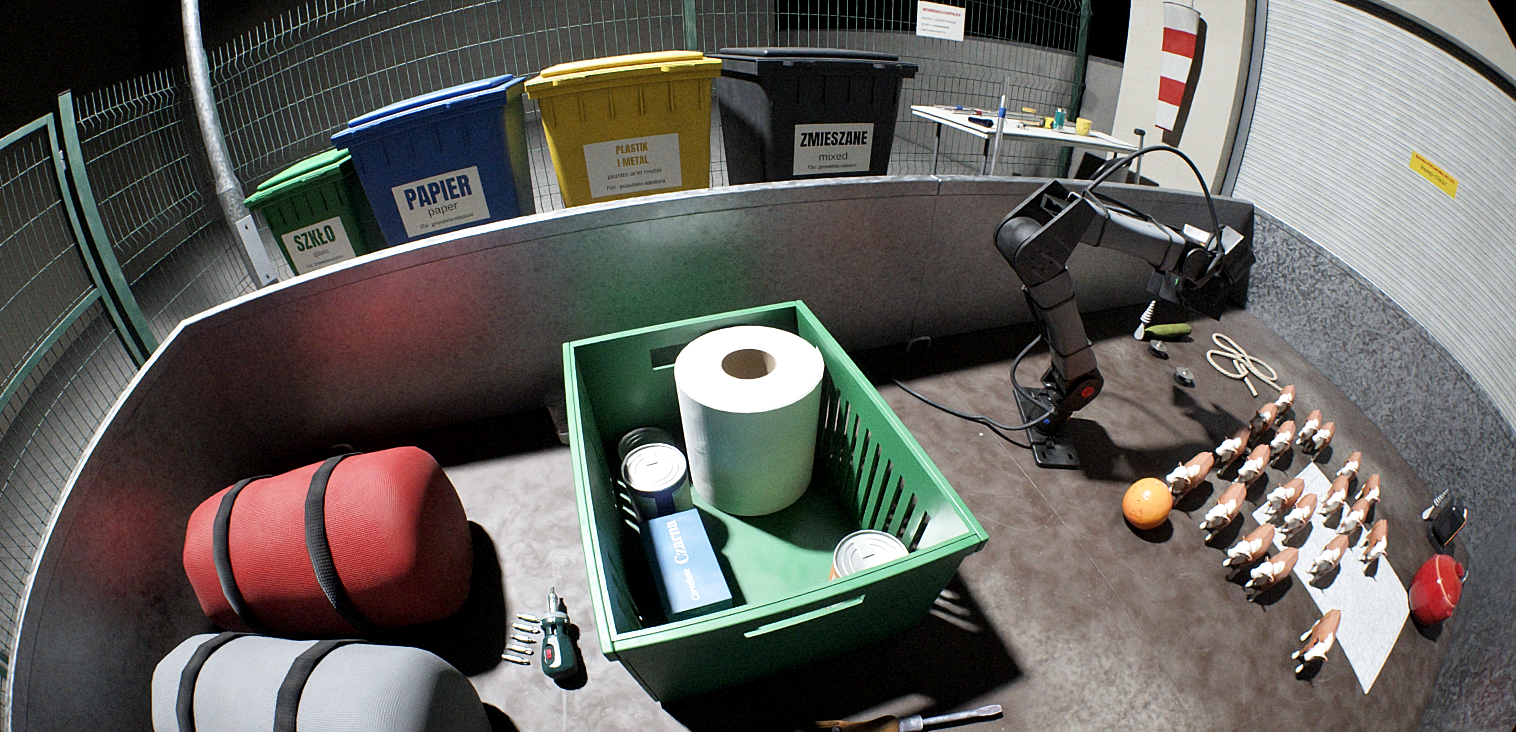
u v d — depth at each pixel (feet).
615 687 1.539
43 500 2.993
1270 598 1.456
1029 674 1.484
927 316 3.025
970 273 2.882
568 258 2.199
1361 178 3.320
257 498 1.327
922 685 1.511
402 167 4.231
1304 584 1.438
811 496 2.192
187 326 1.630
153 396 1.360
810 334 2.038
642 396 2.197
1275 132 4.667
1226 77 4.868
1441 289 2.288
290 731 0.721
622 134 4.781
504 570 1.907
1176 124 6.369
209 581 1.114
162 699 0.619
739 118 5.740
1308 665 1.106
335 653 1.028
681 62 4.307
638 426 2.306
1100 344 3.099
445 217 4.798
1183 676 1.317
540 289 2.258
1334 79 2.989
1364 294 2.175
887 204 2.434
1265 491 1.954
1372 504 1.506
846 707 1.472
